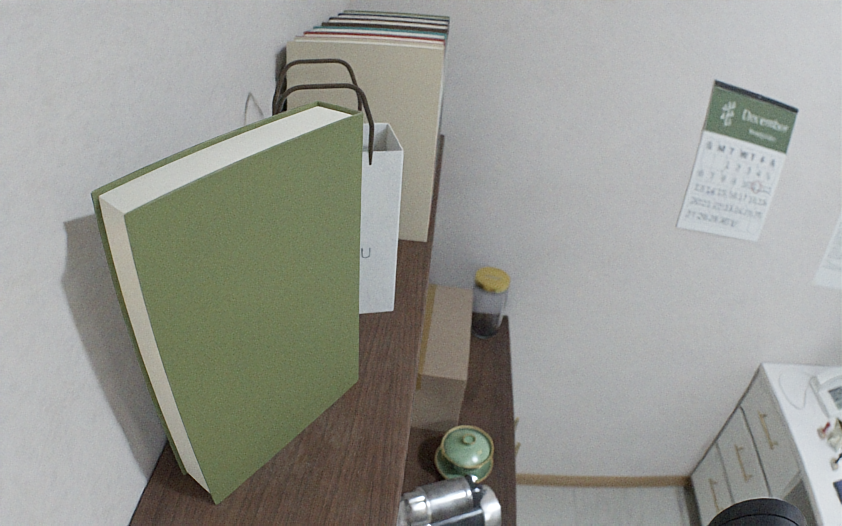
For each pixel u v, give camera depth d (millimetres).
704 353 1524
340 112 407
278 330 412
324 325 467
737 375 1563
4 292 242
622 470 1907
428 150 718
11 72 216
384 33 737
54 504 285
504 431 1125
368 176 552
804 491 1195
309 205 388
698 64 1038
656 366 1576
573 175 1259
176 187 291
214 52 487
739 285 1362
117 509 375
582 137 1199
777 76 998
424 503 800
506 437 1112
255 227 348
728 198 1212
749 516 258
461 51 1124
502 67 1133
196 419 363
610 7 1007
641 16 1004
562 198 1299
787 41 937
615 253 1366
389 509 437
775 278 1327
